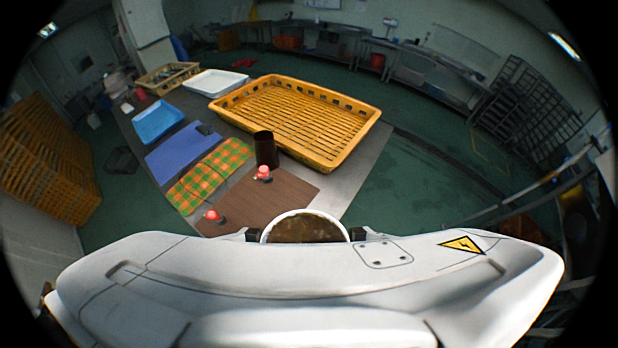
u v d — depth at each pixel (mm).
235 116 564
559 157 1070
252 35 3800
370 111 632
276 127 634
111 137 1827
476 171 1645
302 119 667
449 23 1425
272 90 797
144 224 1162
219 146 584
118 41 1106
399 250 62
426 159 1692
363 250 66
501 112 1679
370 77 2811
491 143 2051
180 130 634
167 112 723
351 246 71
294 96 773
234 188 489
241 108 706
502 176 1632
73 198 829
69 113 1982
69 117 2096
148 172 513
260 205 464
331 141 604
